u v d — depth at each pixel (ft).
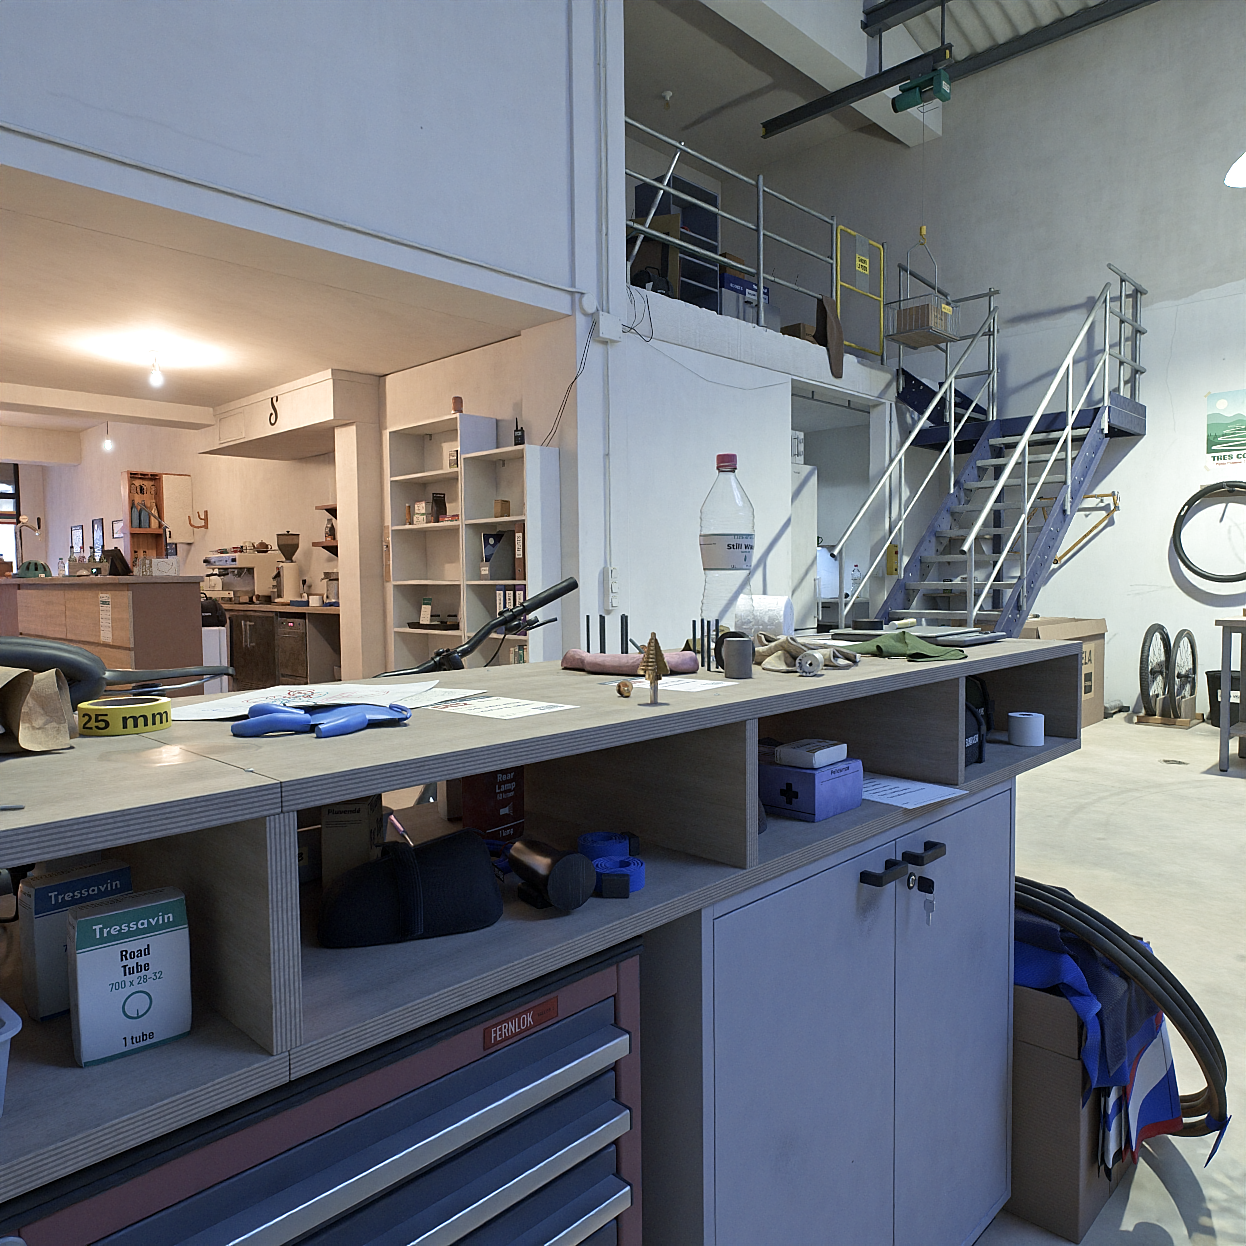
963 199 26.618
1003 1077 5.131
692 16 22.944
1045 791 15.575
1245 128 21.831
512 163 15.637
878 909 4.045
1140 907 10.176
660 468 18.557
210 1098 1.947
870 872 3.902
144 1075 1.975
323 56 13.144
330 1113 2.221
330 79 13.230
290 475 28.203
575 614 17.023
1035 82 25.090
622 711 3.026
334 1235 2.246
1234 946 9.098
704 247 24.993
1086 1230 5.173
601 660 4.152
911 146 27.604
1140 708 23.976
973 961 4.792
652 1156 3.366
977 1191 4.917
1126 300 23.772
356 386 21.229
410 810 4.199
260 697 3.448
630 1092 2.991
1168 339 23.148
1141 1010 5.315
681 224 25.622
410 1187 2.401
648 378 18.225
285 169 12.791
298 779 2.068
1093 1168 5.231
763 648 4.452
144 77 11.460
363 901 2.650
